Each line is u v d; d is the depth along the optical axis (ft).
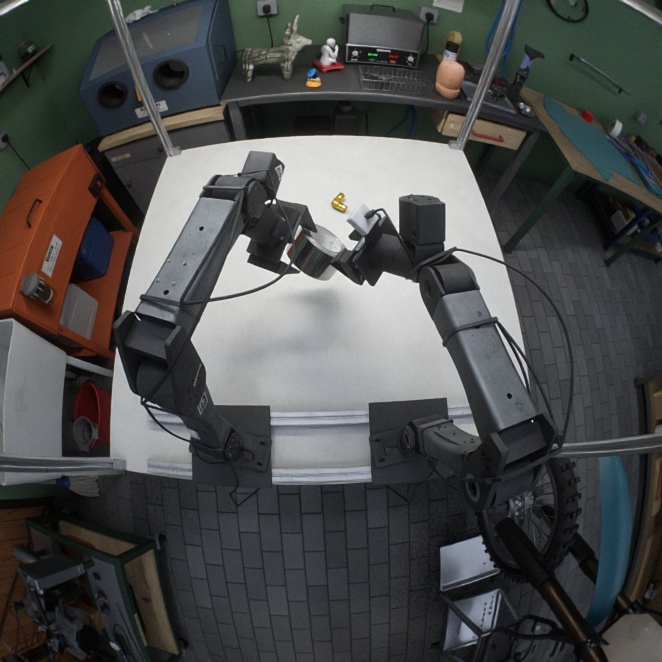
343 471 2.198
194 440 1.687
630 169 3.353
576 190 6.388
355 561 4.056
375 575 3.975
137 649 2.072
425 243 1.346
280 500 4.355
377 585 3.914
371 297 2.715
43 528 2.568
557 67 3.031
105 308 4.485
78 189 3.138
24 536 2.783
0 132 2.015
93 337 4.330
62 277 3.086
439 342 2.603
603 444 1.389
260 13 2.775
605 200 5.925
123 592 2.443
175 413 1.123
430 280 1.257
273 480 2.169
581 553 1.870
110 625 2.176
